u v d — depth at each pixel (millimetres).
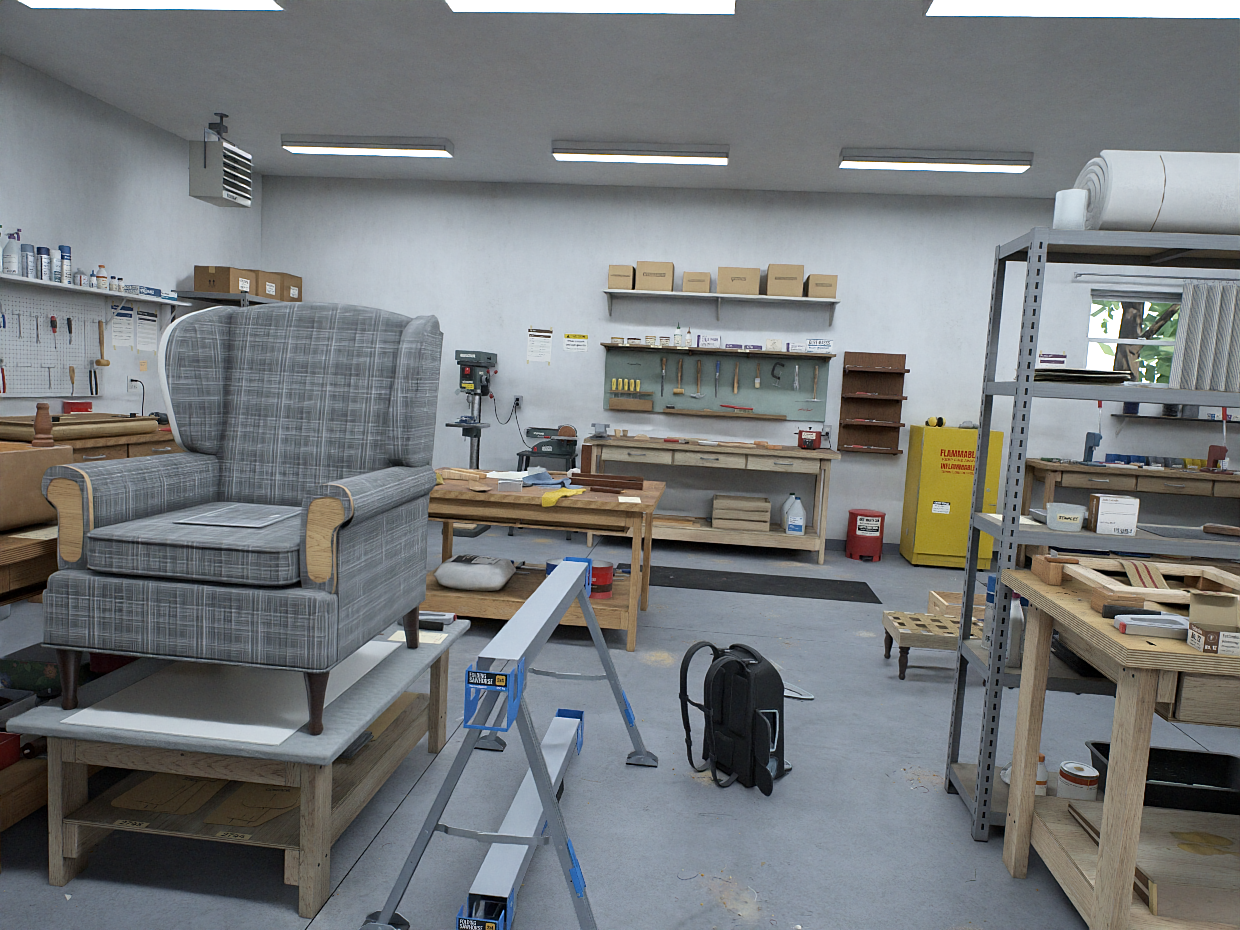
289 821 2124
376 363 2548
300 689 2291
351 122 5666
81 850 2102
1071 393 2409
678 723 3321
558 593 2486
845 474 7082
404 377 2378
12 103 4798
